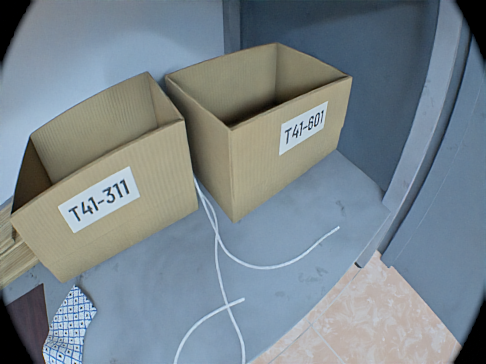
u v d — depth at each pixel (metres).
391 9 0.312
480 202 0.267
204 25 0.648
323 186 0.452
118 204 0.306
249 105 0.593
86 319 0.266
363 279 0.522
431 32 0.262
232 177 0.336
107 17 0.457
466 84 0.229
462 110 0.254
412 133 0.313
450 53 0.200
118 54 0.535
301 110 0.357
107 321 0.277
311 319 0.471
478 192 0.269
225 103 0.542
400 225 0.464
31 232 0.224
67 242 0.275
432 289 0.418
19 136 0.421
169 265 0.348
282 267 0.346
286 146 0.377
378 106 0.437
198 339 0.275
